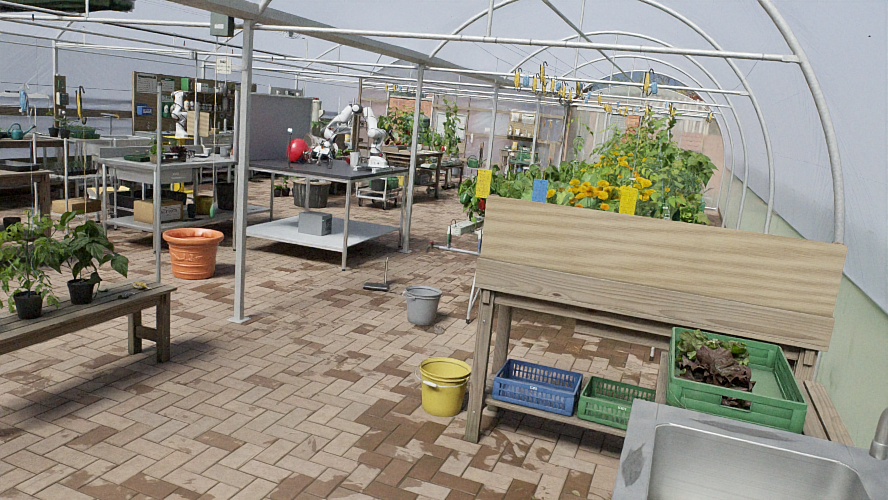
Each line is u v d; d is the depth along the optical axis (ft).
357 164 23.648
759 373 8.231
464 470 9.926
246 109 14.398
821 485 4.951
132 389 11.458
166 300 12.440
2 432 9.643
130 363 12.510
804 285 8.596
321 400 11.763
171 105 35.766
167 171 20.631
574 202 14.907
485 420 11.601
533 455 10.540
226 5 12.937
